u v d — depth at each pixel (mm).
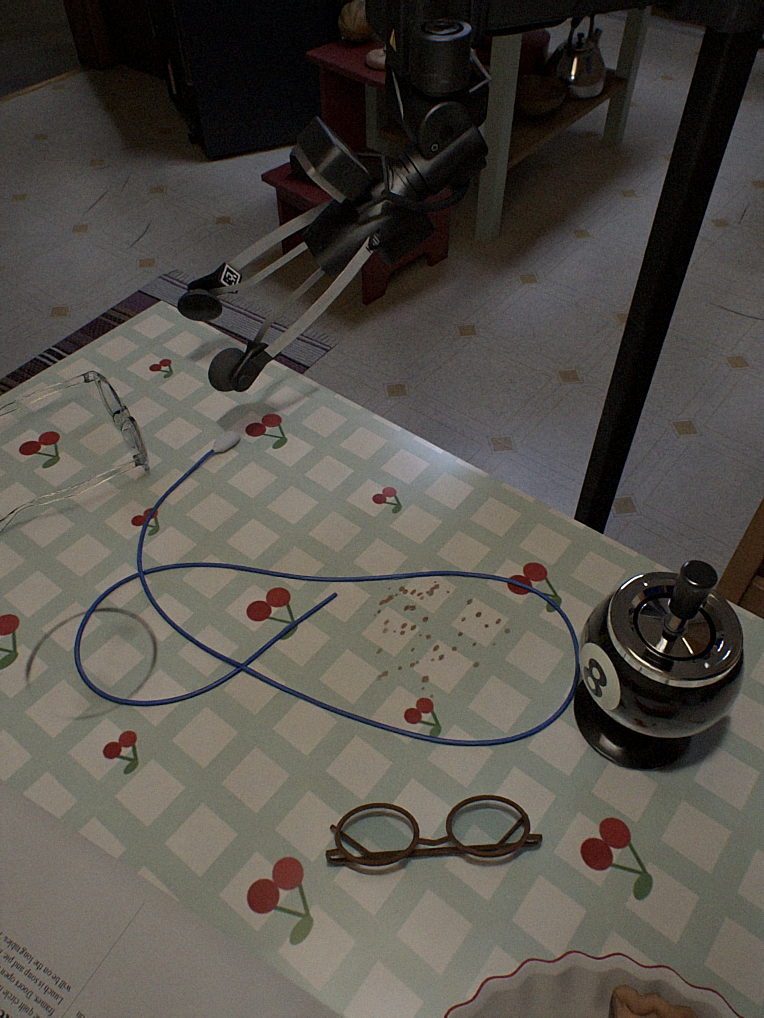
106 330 2114
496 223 2366
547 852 515
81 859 511
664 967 432
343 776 548
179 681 597
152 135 2883
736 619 488
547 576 659
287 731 570
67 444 764
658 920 489
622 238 2415
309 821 528
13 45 3437
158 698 588
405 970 472
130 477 735
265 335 2099
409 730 570
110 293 2236
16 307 2192
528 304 2195
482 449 1822
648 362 979
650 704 476
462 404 1924
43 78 3212
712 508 1702
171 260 2345
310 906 494
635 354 965
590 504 1172
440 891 500
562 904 495
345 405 800
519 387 1964
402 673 600
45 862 511
